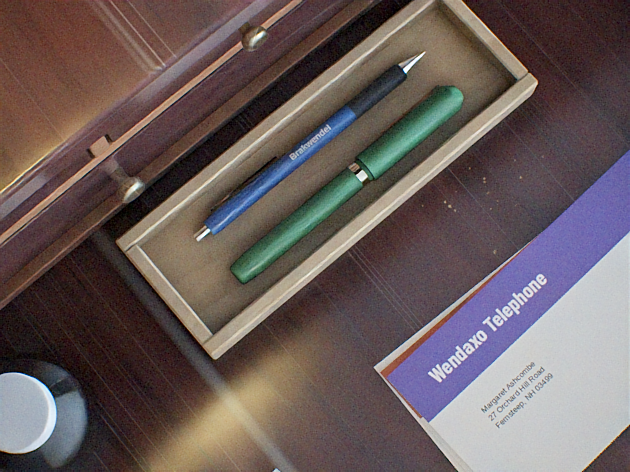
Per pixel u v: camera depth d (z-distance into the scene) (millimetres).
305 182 594
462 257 591
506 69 595
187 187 581
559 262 587
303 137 599
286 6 549
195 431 575
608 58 612
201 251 588
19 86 291
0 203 287
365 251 592
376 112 601
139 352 583
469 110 601
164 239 589
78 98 291
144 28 294
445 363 576
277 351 583
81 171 534
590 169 600
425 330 583
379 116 601
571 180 599
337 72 592
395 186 580
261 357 582
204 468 572
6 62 293
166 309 587
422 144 598
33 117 290
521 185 599
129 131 537
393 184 594
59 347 584
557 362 576
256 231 589
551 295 583
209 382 580
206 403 578
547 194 598
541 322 581
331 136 592
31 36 294
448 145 584
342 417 576
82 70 292
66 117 290
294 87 610
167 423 576
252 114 607
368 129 599
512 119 606
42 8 295
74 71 292
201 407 578
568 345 578
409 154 597
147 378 580
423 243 593
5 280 578
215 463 572
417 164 596
